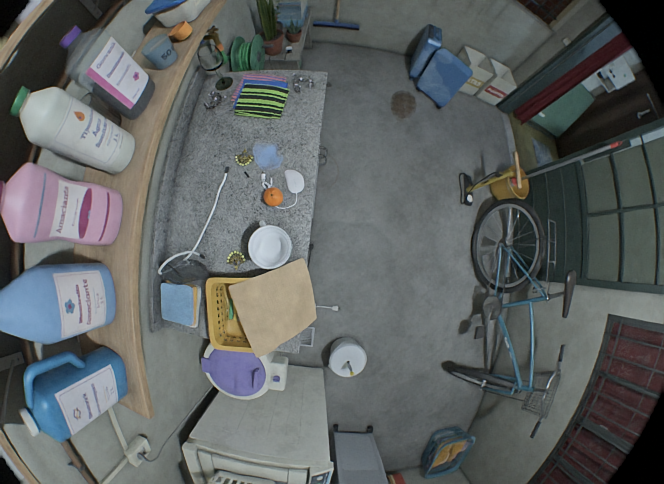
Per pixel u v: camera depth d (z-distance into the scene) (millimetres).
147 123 306
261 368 921
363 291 1566
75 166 298
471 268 1568
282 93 711
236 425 811
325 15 1269
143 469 393
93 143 208
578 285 822
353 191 1579
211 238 712
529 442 747
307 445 748
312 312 740
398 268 1569
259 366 921
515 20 653
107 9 150
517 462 729
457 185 1580
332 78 1598
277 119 720
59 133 141
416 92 1597
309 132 719
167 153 648
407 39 1392
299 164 717
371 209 1576
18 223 102
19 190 96
